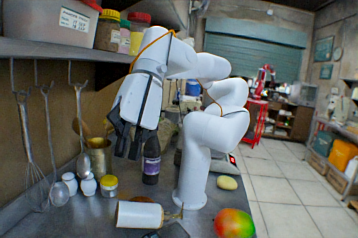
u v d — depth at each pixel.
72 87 0.587
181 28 1.187
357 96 2.161
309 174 2.451
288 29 3.784
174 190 0.631
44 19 0.242
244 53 4.254
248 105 3.574
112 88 0.880
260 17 4.000
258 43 4.144
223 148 0.464
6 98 0.342
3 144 0.345
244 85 0.691
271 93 4.209
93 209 0.492
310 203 1.769
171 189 0.650
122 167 0.752
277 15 3.906
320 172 2.480
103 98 0.811
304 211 1.641
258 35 3.964
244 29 3.990
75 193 0.536
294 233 1.353
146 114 0.369
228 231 0.405
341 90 2.733
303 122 3.730
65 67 0.533
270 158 2.954
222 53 4.350
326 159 2.336
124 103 0.333
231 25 4.020
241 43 4.221
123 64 0.680
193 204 0.565
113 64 0.687
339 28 2.768
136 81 0.353
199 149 0.527
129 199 0.566
